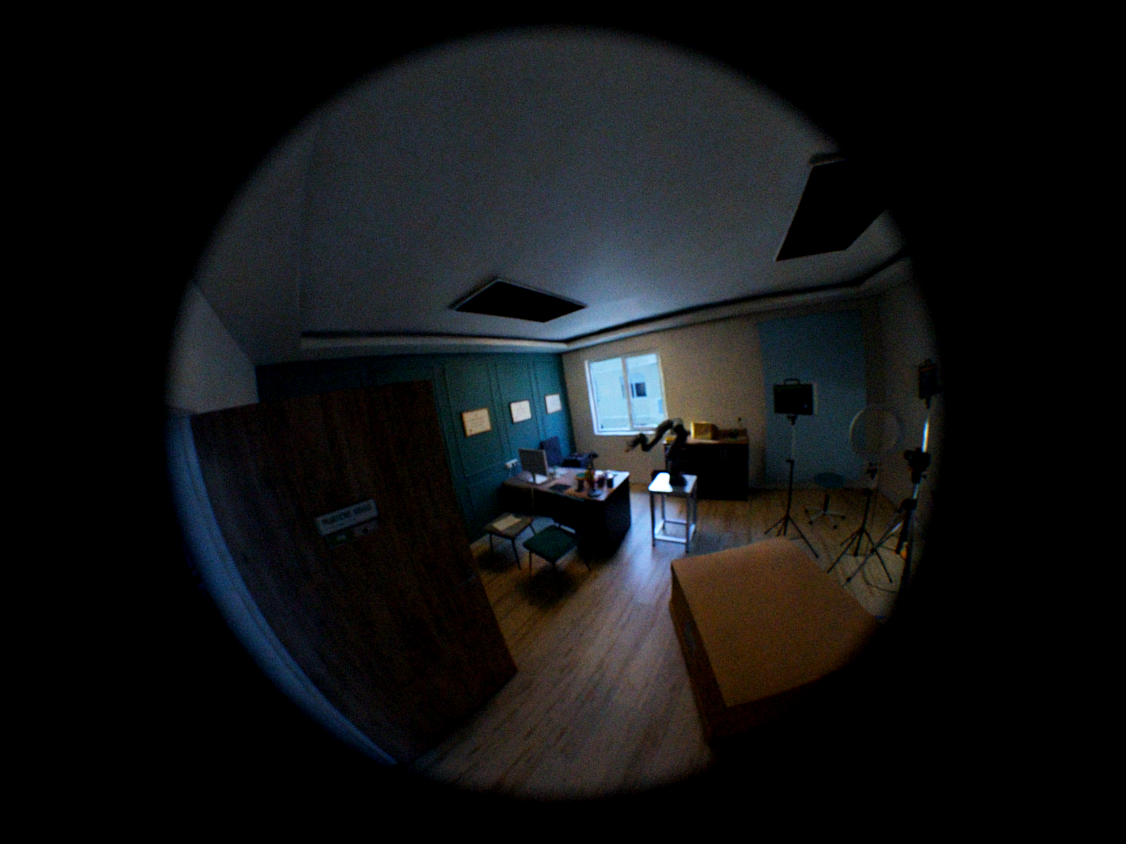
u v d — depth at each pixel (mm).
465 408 3111
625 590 1979
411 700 764
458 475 2956
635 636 1473
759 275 1810
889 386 1730
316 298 1102
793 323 2398
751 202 845
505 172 679
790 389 1647
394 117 366
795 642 701
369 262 987
